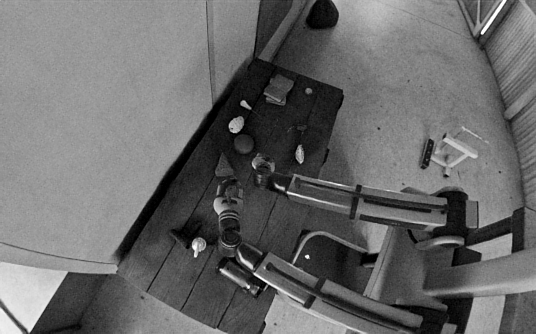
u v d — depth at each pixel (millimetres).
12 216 319
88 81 506
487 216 1571
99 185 625
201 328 938
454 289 390
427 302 365
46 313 448
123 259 757
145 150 848
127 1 551
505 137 2236
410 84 2667
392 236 628
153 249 806
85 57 479
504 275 287
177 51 861
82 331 706
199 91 1165
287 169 1178
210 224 934
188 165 1115
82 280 689
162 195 1110
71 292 611
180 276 750
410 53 3085
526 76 2348
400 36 3331
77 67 463
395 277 520
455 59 3162
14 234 317
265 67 1656
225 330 618
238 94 1470
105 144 620
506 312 258
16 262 308
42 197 410
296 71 2575
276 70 1651
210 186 1060
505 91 2686
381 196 624
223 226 587
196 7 878
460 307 418
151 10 651
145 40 671
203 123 1361
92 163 579
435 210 546
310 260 1157
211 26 1043
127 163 752
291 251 895
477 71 3048
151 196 994
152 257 781
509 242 450
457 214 510
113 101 613
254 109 1411
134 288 1030
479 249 537
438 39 3457
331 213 1599
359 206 616
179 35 837
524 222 403
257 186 759
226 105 1402
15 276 482
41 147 401
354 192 628
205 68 1143
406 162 1955
